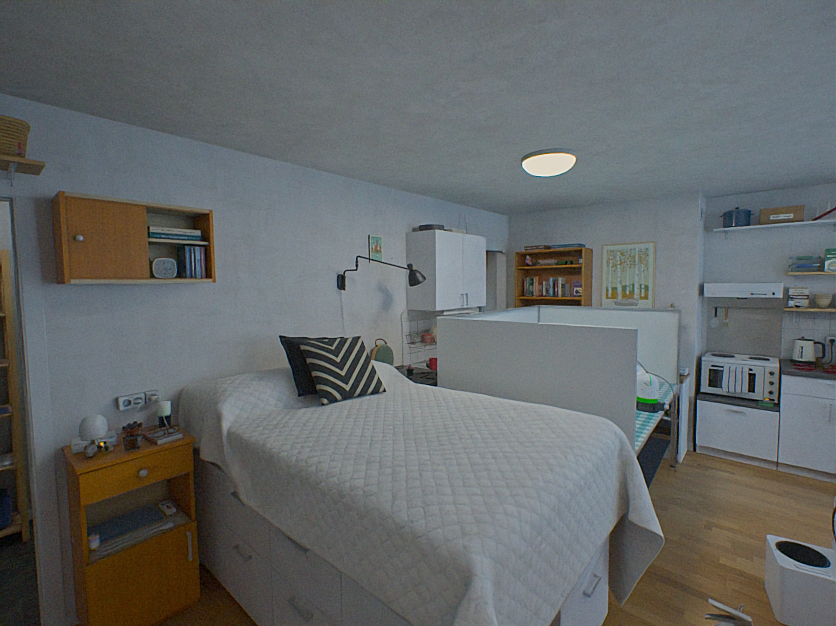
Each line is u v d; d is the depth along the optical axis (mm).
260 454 1650
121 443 1929
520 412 1934
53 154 1848
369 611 1296
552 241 4687
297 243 2813
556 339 2330
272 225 2668
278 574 1692
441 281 3494
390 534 1145
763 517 2774
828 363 3538
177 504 2155
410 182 3308
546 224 4724
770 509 2870
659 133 2272
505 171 3013
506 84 1690
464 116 2009
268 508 1607
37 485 1837
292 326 2805
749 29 1337
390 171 2977
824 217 3540
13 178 1750
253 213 2568
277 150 2484
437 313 3640
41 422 1841
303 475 1443
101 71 1551
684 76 1641
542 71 1589
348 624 1377
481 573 956
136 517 2035
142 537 1881
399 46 1410
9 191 1740
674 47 1436
